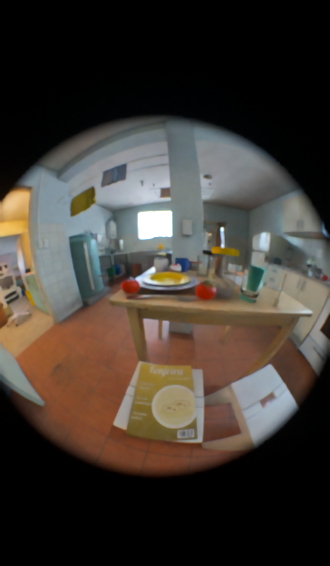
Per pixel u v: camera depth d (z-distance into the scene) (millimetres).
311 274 422
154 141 377
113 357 822
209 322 297
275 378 187
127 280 290
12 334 685
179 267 504
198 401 223
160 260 535
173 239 737
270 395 296
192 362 771
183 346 945
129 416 186
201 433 124
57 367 592
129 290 288
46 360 609
